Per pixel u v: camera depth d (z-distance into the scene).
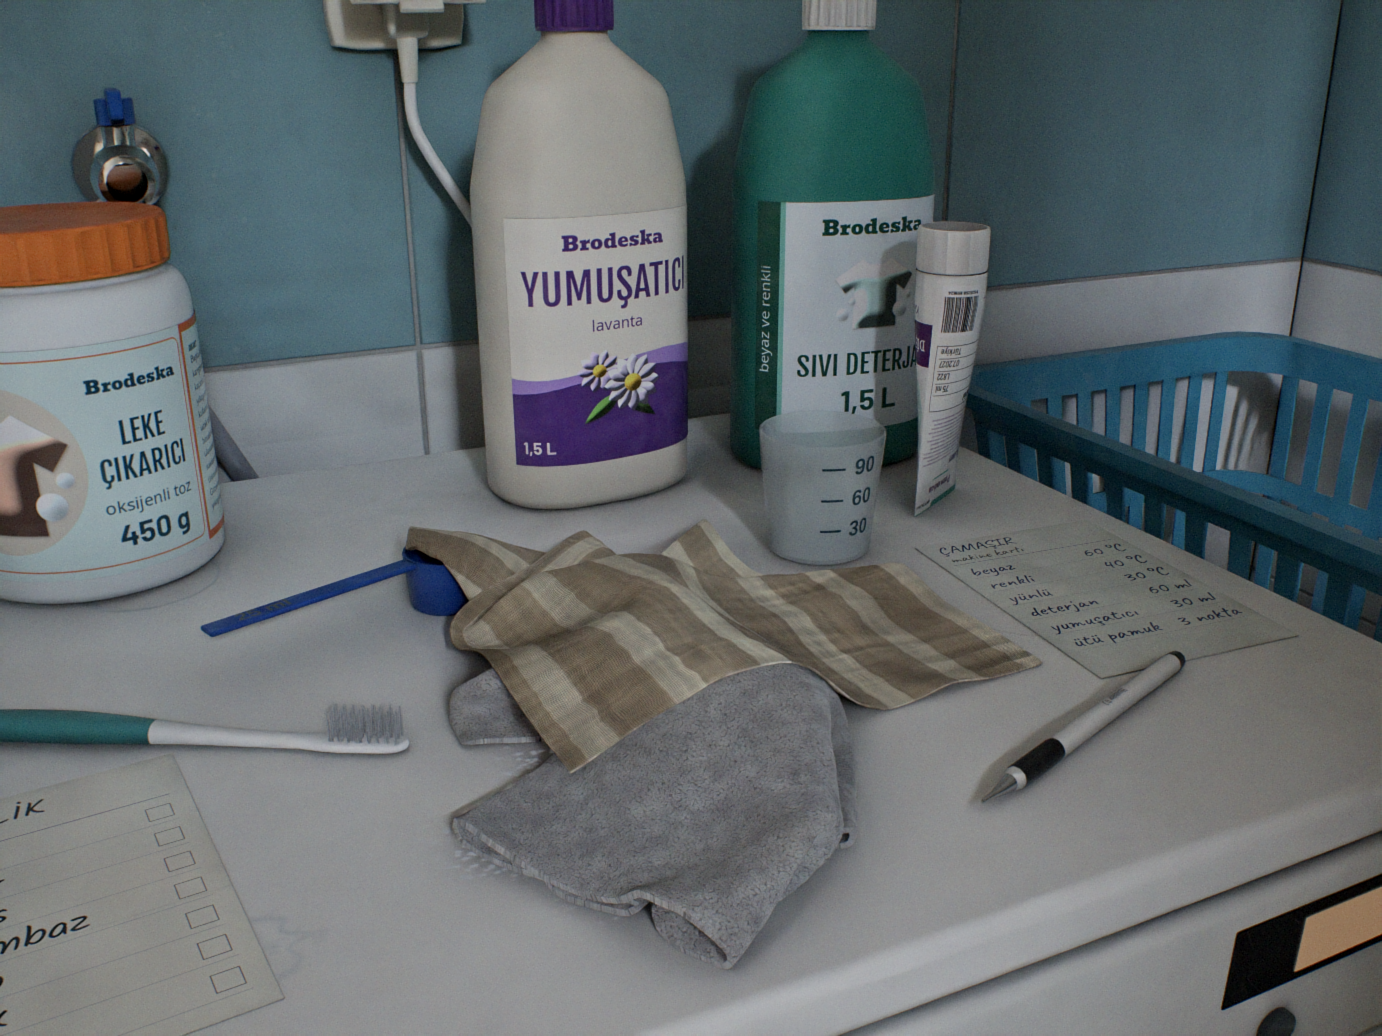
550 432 0.669
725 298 0.889
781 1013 0.345
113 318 0.545
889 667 0.518
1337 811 0.431
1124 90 0.976
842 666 0.519
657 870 0.375
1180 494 0.738
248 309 0.756
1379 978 0.478
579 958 0.358
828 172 0.680
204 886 0.387
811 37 0.687
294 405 0.787
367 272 0.779
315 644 0.542
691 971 0.353
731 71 0.835
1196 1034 0.435
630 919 0.374
